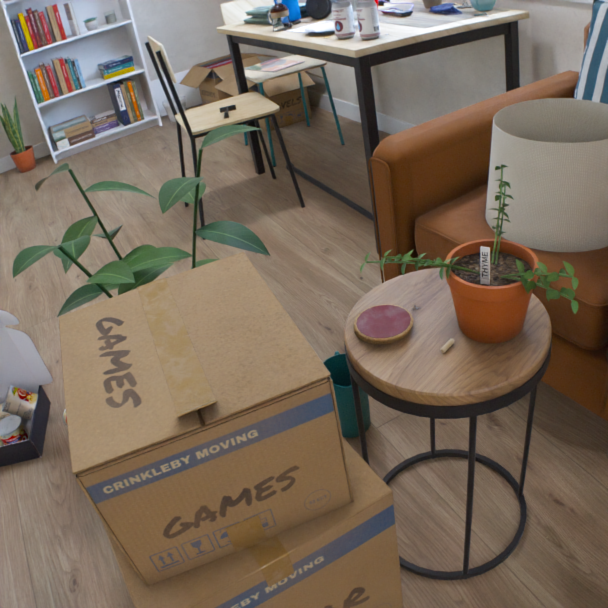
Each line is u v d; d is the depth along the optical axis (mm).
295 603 866
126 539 719
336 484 813
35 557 1311
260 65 3089
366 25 1750
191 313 864
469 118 1481
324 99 3681
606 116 1246
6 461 1574
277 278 2154
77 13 3734
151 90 3962
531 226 1201
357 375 927
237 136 3578
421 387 846
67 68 3659
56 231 2887
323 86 3649
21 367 1686
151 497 699
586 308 1074
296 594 855
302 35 2035
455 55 2462
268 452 732
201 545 775
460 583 1109
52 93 3683
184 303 889
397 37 1762
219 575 781
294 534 819
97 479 655
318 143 3233
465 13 1984
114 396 739
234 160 3234
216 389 719
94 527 1368
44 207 3209
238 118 2327
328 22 2097
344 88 3432
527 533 1169
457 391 827
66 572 1268
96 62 3956
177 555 769
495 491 1273
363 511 838
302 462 764
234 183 2958
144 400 723
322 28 2065
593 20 1396
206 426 676
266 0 3002
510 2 2048
